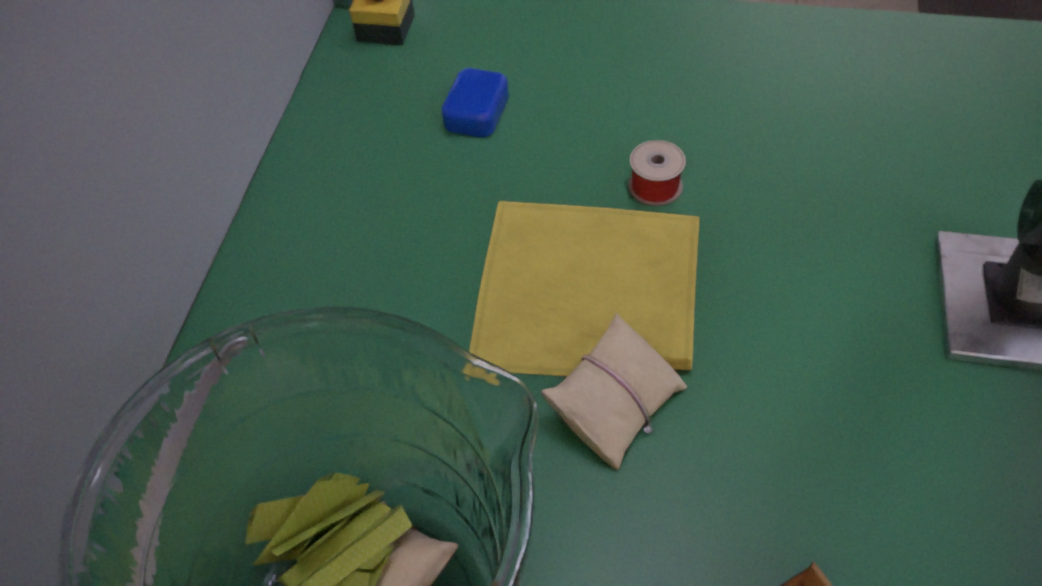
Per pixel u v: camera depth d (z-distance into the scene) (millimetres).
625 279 1052
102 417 914
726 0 1335
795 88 1221
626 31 1306
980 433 921
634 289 1043
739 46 1275
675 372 958
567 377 923
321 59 1304
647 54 1275
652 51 1278
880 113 1186
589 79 1252
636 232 1091
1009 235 1062
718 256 1066
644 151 1105
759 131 1179
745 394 959
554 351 1000
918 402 944
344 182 1163
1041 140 1145
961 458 906
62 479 863
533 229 1102
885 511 879
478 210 1125
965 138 1154
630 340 942
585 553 870
